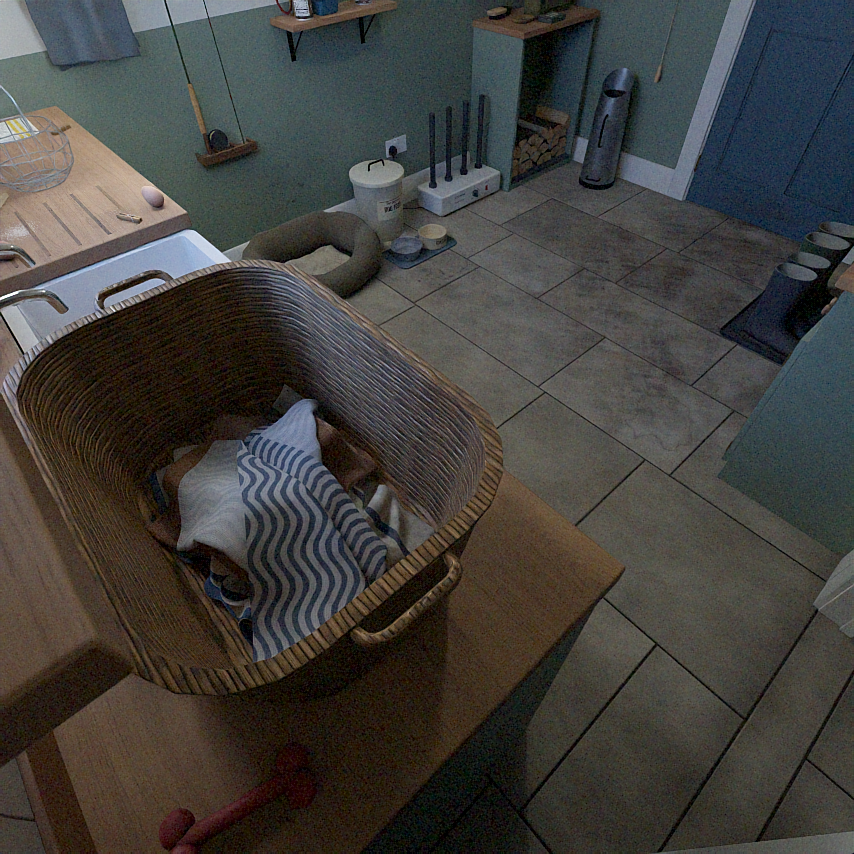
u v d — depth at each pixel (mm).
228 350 806
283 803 531
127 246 1295
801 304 2320
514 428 2039
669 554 1681
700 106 2851
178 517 727
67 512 479
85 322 663
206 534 604
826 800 1258
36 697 128
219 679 383
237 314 780
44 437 578
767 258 2767
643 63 2970
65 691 133
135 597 470
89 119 1993
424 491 710
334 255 2725
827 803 1254
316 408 809
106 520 562
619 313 2491
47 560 146
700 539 1713
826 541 1672
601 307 2524
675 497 1820
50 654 129
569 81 3254
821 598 1532
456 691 595
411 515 730
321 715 582
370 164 2724
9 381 595
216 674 385
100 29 1806
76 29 1769
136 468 766
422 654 622
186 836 493
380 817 521
